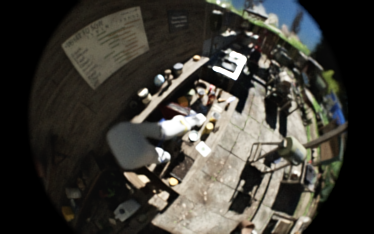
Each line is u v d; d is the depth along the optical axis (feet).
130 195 1.831
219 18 2.586
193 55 2.993
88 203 1.146
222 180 4.396
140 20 0.904
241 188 4.030
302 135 5.031
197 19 1.839
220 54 5.199
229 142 5.437
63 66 0.350
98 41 0.631
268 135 5.457
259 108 6.583
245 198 3.672
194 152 2.785
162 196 2.046
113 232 0.901
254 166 4.567
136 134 0.617
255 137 5.471
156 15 1.037
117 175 1.951
